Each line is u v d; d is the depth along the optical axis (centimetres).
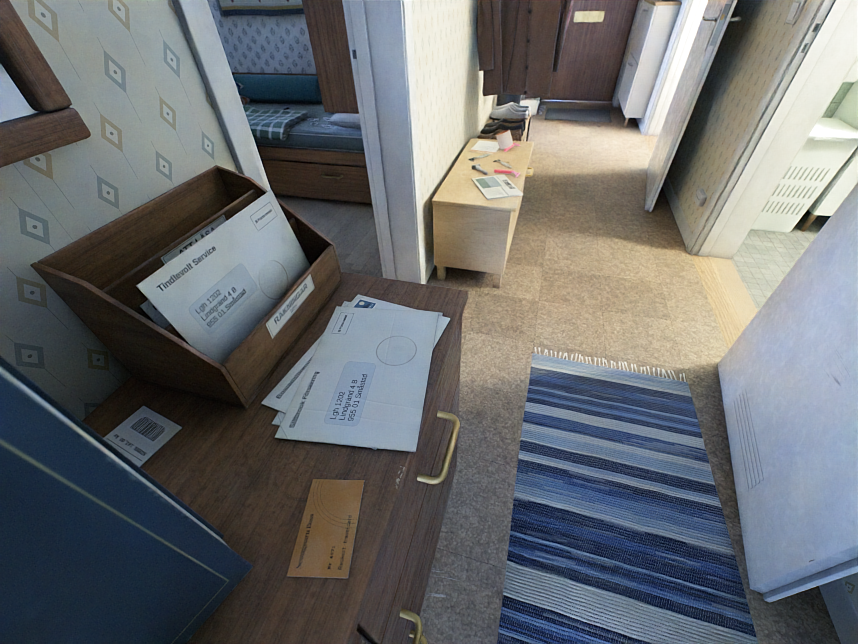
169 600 25.7
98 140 43.4
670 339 163.0
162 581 24.6
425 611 95.8
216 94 56.1
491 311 180.2
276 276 53.1
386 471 38.9
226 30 294.7
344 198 267.0
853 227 95.8
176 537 24.1
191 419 44.3
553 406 139.3
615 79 437.7
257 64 305.6
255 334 44.3
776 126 161.6
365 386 46.5
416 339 52.3
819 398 90.8
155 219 46.9
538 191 277.4
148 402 46.3
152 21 46.9
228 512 36.4
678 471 119.8
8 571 16.8
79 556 19.3
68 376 44.6
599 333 167.1
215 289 44.1
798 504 88.0
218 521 35.8
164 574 24.5
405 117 136.5
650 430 130.8
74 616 20.3
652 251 214.0
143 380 48.1
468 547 106.2
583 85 450.0
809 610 93.5
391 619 48.0
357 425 42.5
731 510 111.2
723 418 133.8
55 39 38.3
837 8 134.9
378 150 146.5
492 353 160.3
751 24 186.5
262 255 50.6
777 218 219.8
